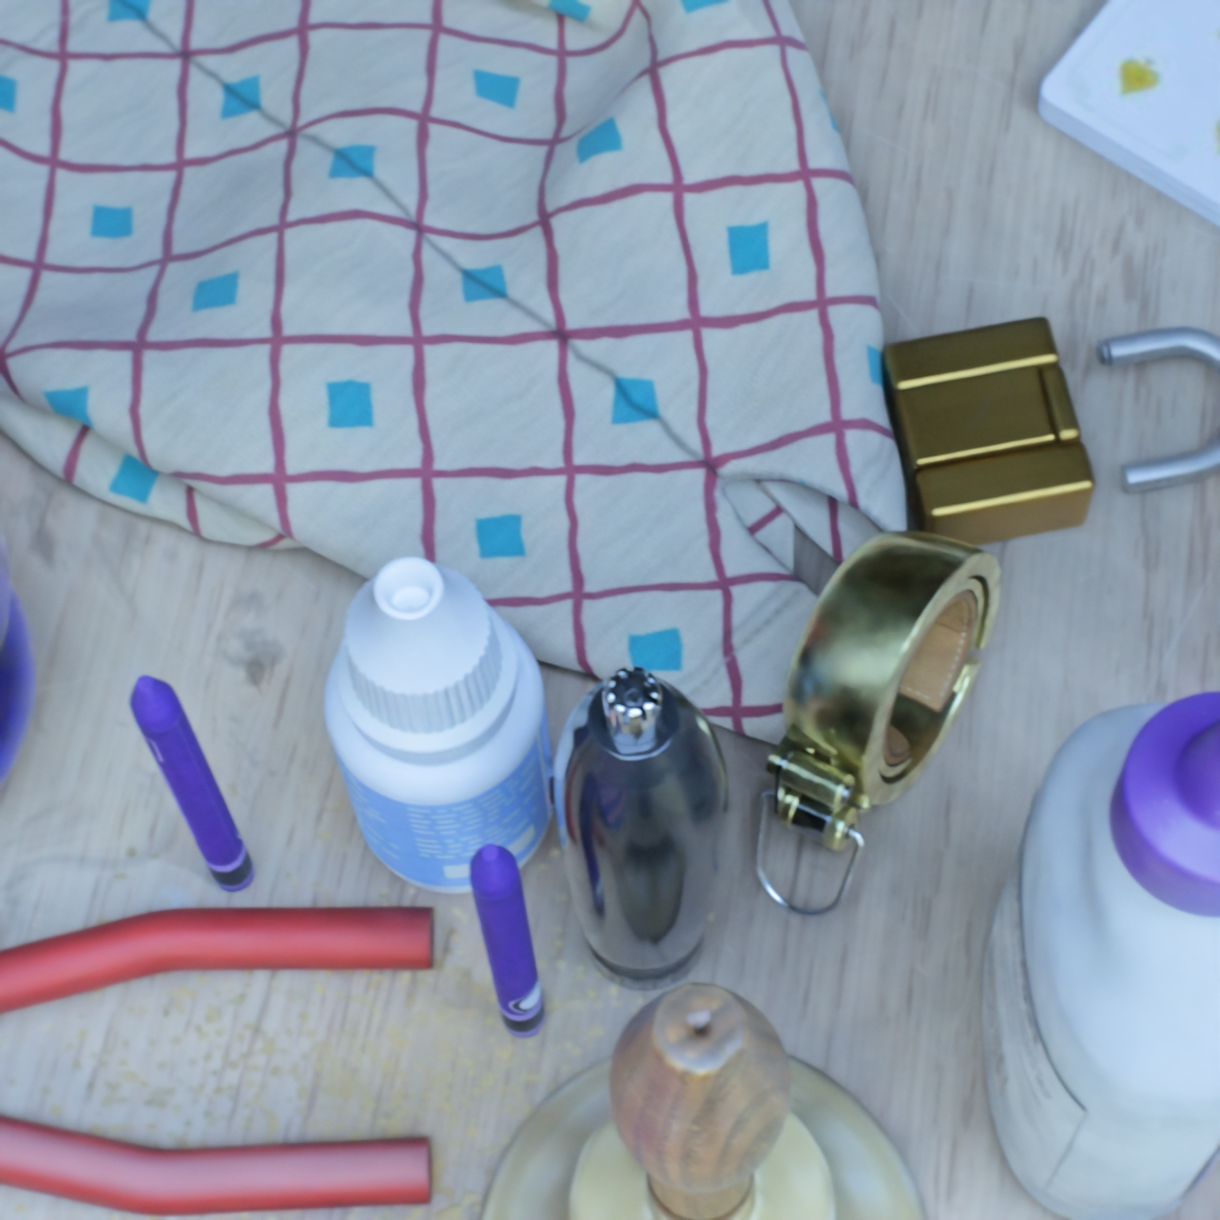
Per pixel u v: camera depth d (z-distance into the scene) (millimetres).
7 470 596
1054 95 617
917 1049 545
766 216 591
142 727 479
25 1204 538
